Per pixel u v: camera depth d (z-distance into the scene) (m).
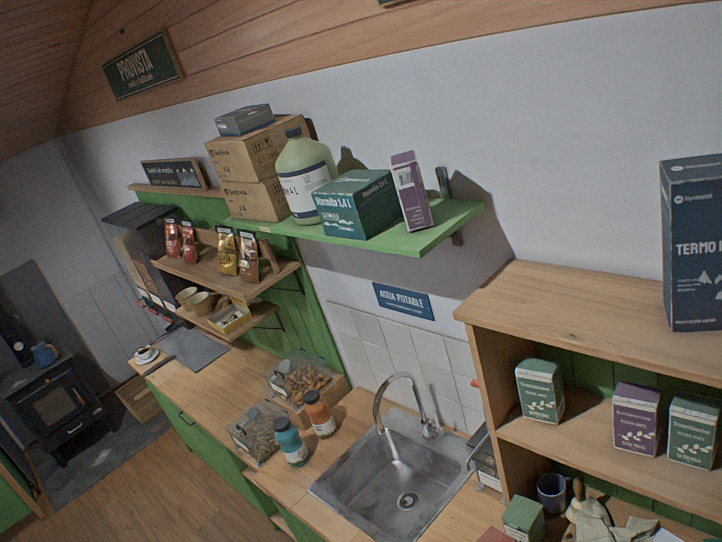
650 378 1.138
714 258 0.779
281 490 1.835
